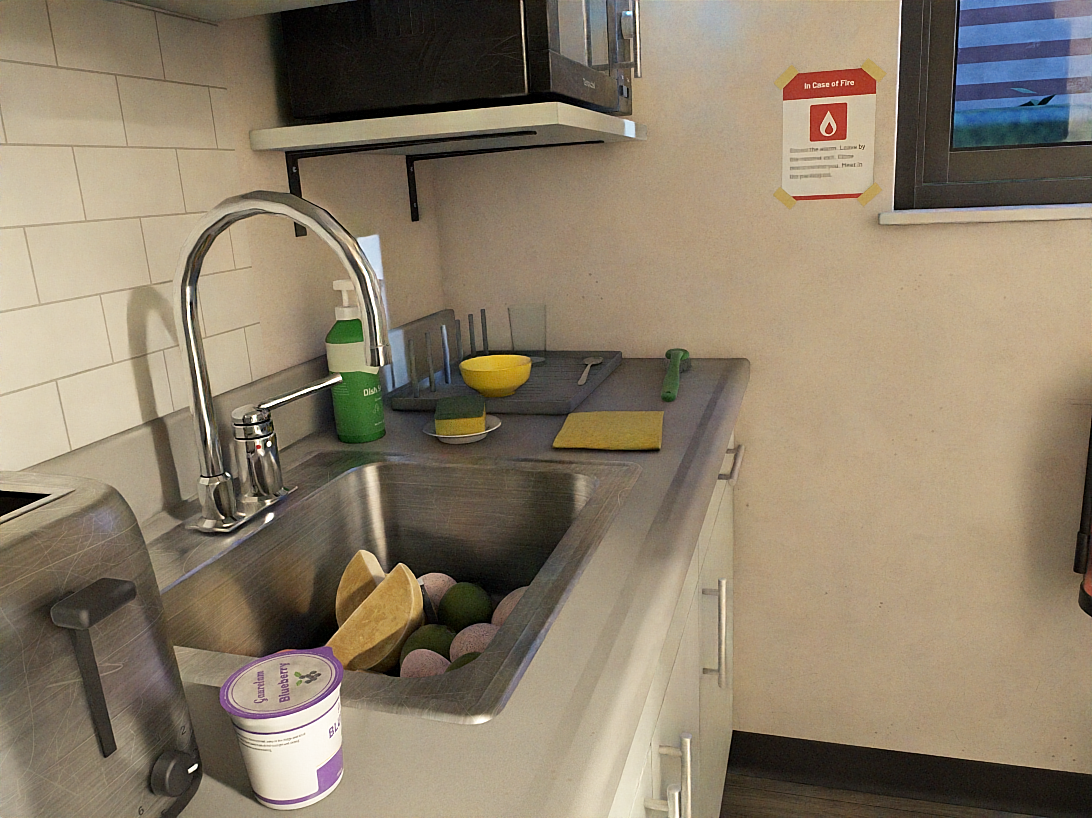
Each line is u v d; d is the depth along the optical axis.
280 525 0.905
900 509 1.543
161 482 0.936
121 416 0.900
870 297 1.459
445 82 1.033
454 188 1.631
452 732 0.527
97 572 0.407
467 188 1.623
